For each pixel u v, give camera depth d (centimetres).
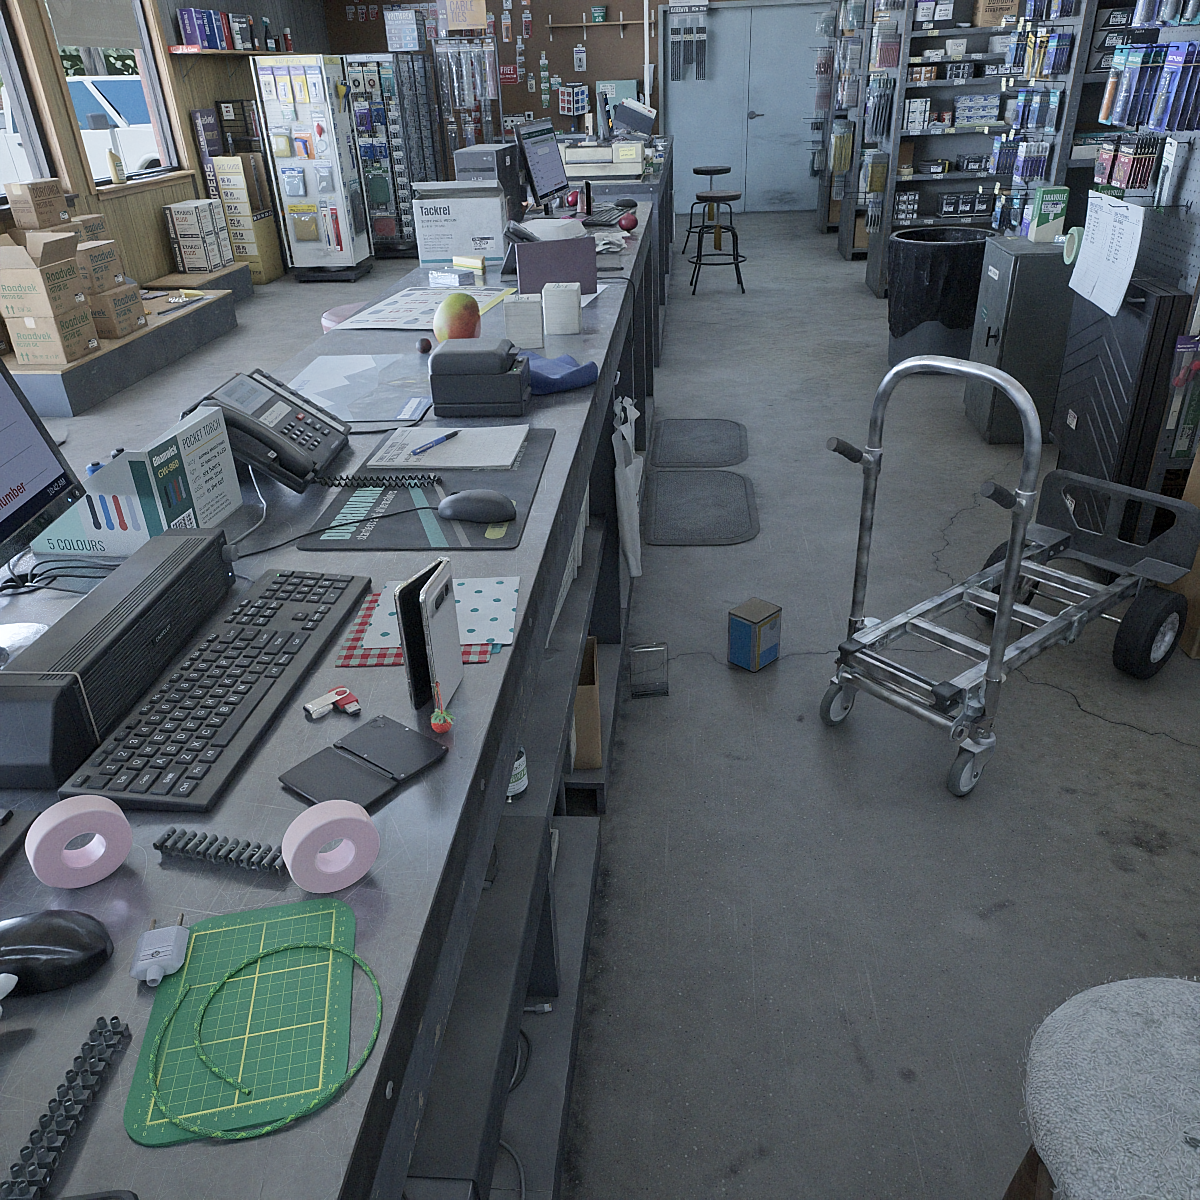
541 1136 155.6
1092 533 293.0
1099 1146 90.2
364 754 91.8
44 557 135.0
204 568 116.2
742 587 336.0
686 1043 180.2
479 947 135.7
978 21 653.9
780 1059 176.8
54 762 89.2
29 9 623.2
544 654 203.8
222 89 867.6
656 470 435.4
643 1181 158.7
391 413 187.1
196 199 823.1
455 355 179.0
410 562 129.8
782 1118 167.1
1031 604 318.7
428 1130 112.9
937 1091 170.7
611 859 222.2
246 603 116.4
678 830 229.9
